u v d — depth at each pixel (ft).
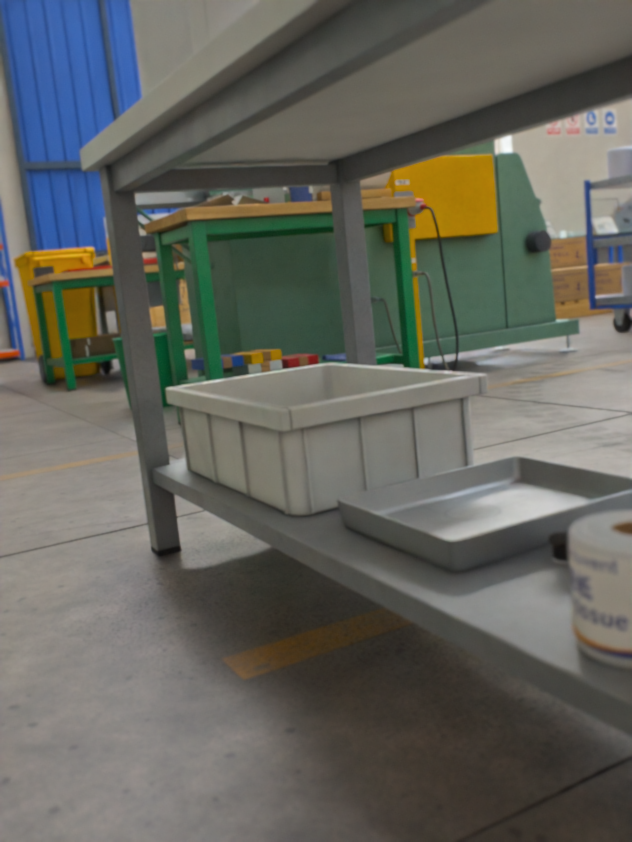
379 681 3.499
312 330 12.418
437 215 13.179
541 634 2.436
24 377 21.919
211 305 9.688
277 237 12.014
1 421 13.333
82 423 12.155
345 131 4.805
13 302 29.253
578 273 22.950
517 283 14.349
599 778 2.702
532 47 3.345
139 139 4.415
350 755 2.977
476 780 2.758
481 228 13.605
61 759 3.147
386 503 3.803
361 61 2.643
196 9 3.570
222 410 4.370
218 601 4.594
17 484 8.292
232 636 4.109
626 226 44.518
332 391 5.624
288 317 12.214
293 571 4.952
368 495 3.760
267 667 3.731
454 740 3.005
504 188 14.028
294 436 3.856
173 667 3.832
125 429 11.159
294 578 4.832
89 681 3.777
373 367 5.133
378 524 3.385
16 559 5.766
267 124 4.364
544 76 3.897
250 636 4.087
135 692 3.625
